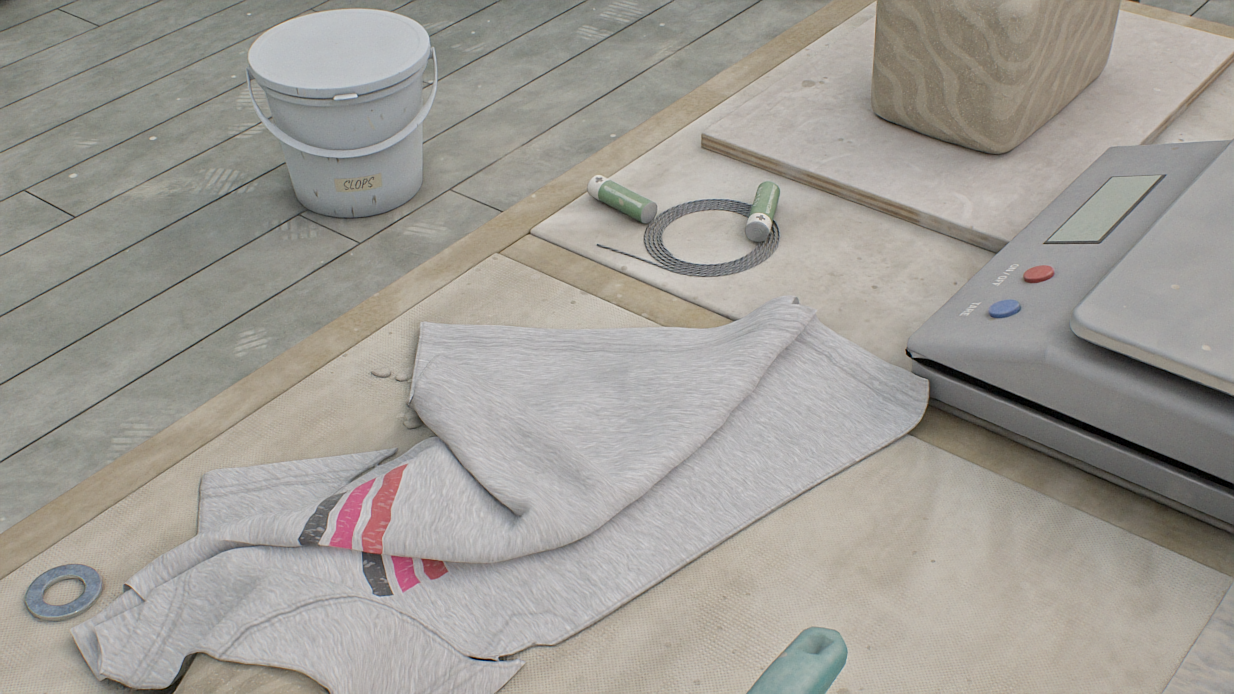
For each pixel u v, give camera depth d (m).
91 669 0.671
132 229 2.471
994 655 0.668
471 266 0.929
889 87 1.008
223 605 0.669
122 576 0.721
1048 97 0.998
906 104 1.005
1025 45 0.940
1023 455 0.776
